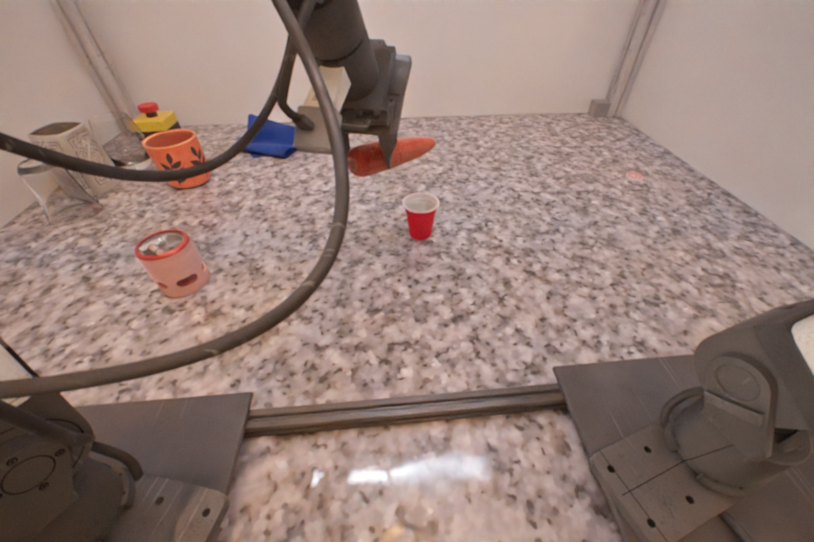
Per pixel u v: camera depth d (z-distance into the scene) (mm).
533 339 416
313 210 614
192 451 298
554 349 406
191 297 463
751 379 212
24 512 184
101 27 745
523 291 473
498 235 563
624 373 353
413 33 809
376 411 331
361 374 382
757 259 524
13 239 553
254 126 272
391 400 339
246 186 674
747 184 631
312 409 332
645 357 398
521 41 841
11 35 599
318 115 295
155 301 458
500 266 509
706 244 549
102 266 507
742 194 641
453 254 528
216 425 314
